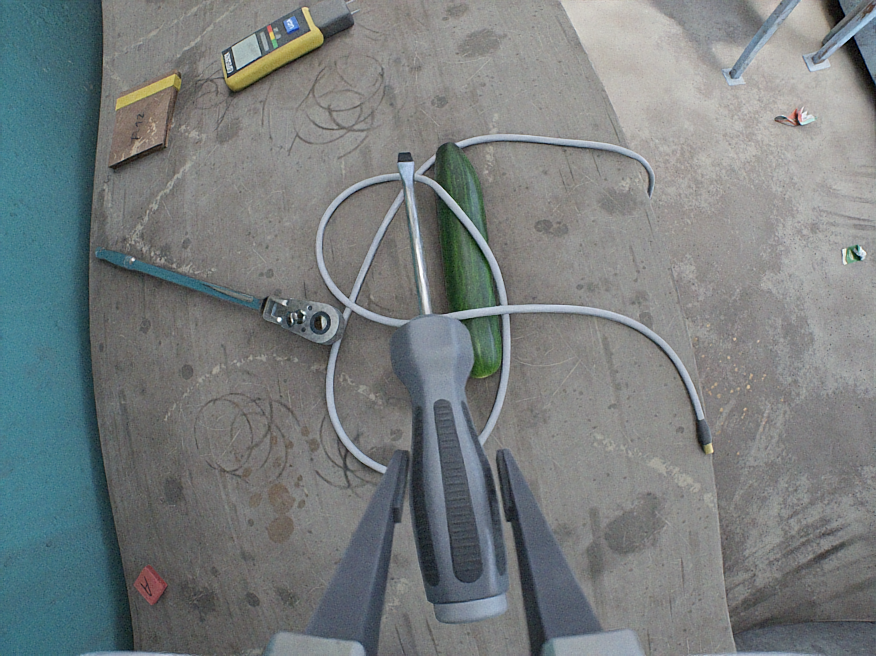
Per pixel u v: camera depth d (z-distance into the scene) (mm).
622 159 365
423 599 337
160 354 402
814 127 1151
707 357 1121
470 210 339
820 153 1138
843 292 1074
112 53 486
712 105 1210
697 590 305
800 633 937
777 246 1126
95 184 453
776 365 1083
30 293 375
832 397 1040
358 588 82
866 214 1092
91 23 514
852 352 1047
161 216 425
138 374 403
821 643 904
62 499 361
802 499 1014
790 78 1184
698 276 1153
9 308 352
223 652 351
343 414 368
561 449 341
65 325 414
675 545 315
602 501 331
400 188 388
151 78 465
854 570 969
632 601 313
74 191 451
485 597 114
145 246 423
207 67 450
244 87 427
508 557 334
